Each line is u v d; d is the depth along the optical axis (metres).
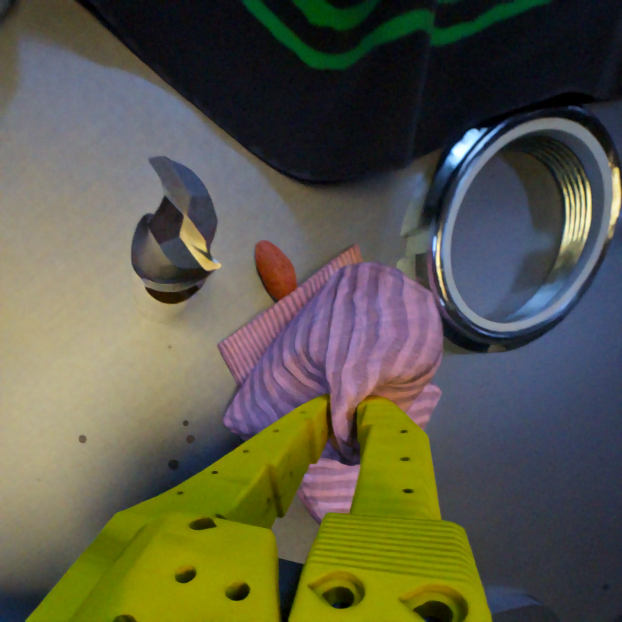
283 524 0.199
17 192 0.142
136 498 0.186
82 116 0.137
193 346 0.166
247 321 0.165
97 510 0.186
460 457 0.197
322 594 0.051
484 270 0.168
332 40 0.133
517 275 0.170
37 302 0.154
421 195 0.150
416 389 0.105
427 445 0.085
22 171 0.140
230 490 0.088
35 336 0.158
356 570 0.050
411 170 0.153
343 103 0.131
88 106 0.136
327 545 0.055
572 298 0.160
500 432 0.195
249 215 0.152
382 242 0.160
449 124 0.144
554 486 0.209
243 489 0.088
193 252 0.077
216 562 0.057
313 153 0.141
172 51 0.132
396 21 0.112
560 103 0.137
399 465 0.081
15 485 0.178
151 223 0.078
